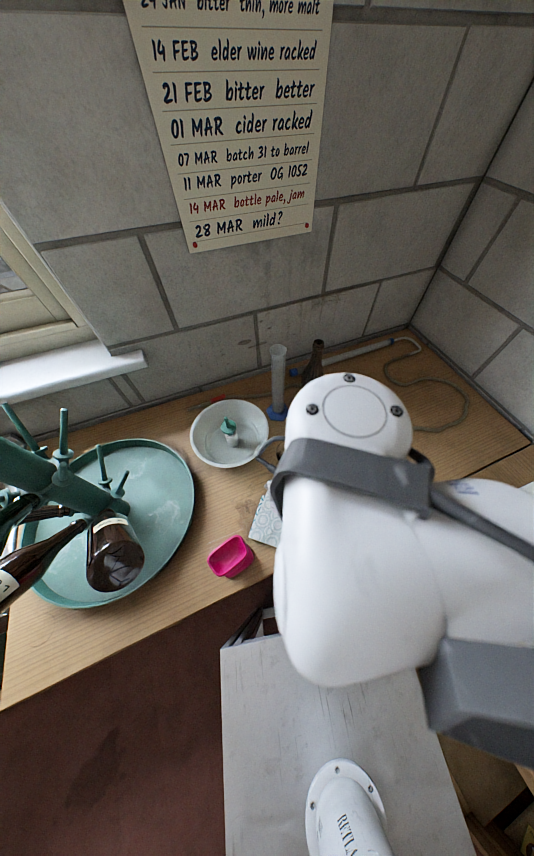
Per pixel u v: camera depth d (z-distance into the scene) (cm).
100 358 65.2
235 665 47.7
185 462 71.9
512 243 67.5
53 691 110.8
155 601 54.6
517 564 9.8
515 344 74.5
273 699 45.4
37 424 72.5
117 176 41.9
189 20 33.5
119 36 32.6
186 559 59.0
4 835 91.1
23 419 69.6
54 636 51.3
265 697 45.5
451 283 85.5
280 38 37.5
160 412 80.9
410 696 45.8
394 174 58.9
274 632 122.6
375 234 68.8
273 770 41.1
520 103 58.2
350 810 34.2
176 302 61.6
